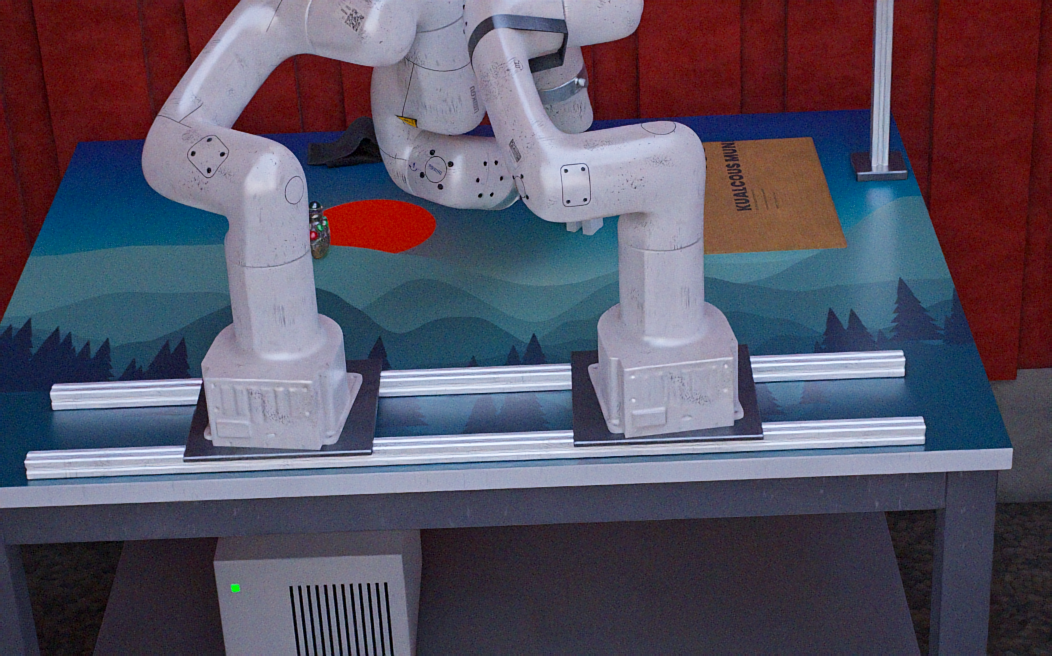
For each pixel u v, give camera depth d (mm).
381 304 2445
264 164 2054
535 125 2044
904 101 3108
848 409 2208
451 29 2224
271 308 2112
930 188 3152
